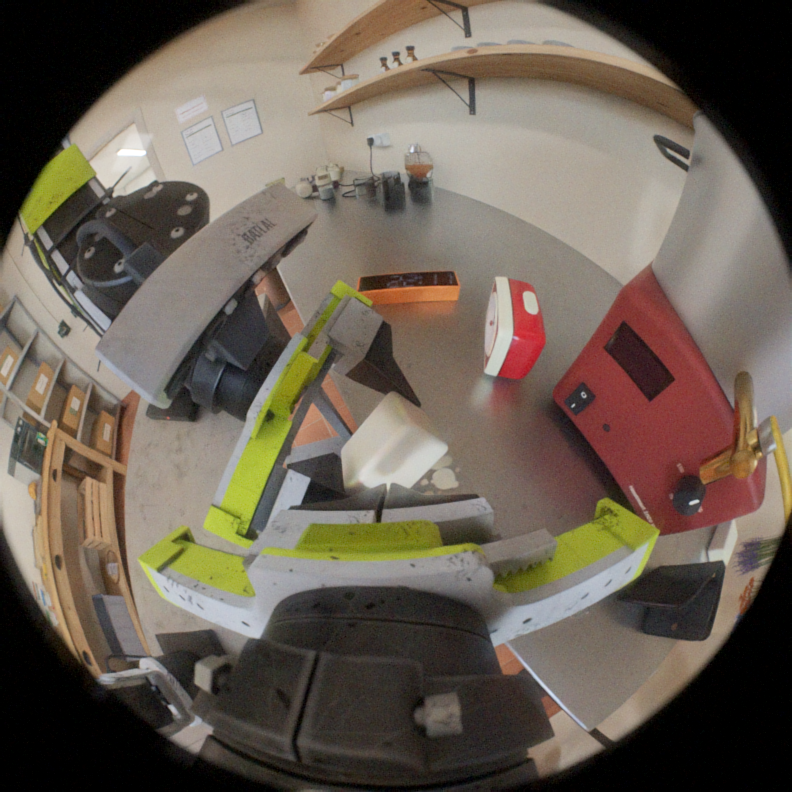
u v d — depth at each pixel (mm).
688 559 98
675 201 132
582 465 210
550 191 392
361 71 414
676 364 88
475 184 573
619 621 101
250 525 107
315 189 781
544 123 251
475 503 78
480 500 79
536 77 141
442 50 191
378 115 613
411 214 547
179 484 224
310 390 148
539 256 412
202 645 105
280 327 448
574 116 179
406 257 423
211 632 124
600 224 335
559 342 294
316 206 649
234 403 112
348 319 157
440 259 411
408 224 509
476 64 156
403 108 504
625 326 119
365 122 701
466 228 483
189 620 129
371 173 957
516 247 431
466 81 270
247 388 111
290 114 812
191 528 195
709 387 64
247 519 105
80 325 769
